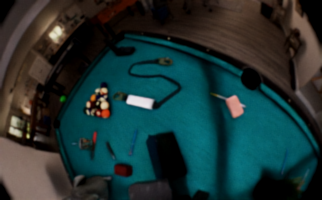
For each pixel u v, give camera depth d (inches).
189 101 19.87
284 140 9.41
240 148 13.53
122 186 17.28
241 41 51.89
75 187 12.25
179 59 24.40
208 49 21.03
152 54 28.05
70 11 125.80
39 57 113.81
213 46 57.50
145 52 29.38
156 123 20.39
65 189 34.28
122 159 19.67
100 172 19.91
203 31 65.38
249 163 11.75
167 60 25.17
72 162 23.79
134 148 19.84
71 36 124.82
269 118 12.73
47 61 142.21
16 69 58.34
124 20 122.75
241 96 16.56
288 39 24.66
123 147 20.63
